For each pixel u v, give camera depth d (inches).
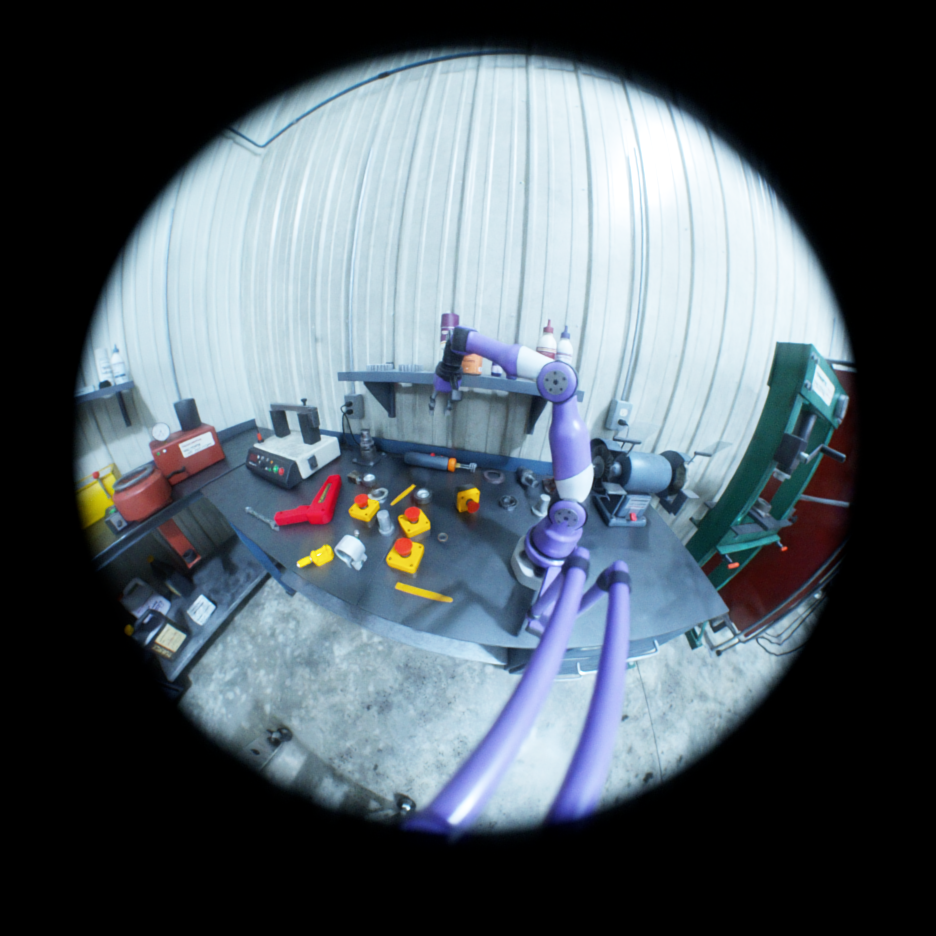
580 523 11.26
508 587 14.05
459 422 32.69
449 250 21.77
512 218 18.22
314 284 25.27
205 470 19.78
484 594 13.43
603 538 18.71
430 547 17.59
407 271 23.84
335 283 25.57
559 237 18.37
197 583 16.51
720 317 15.54
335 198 17.79
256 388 38.56
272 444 25.12
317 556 13.71
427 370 27.68
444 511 22.61
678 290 16.63
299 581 29.38
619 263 17.95
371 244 22.05
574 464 10.66
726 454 23.90
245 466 24.01
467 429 32.78
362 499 18.58
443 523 20.79
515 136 10.46
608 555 16.42
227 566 24.27
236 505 16.13
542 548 13.21
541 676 2.25
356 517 18.25
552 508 12.27
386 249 22.34
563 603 4.07
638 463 17.64
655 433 26.77
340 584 12.32
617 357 23.84
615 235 16.10
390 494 24.44
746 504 11.32
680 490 16.24
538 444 31.81
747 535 12.37
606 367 24.83
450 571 15.32
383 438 36.71
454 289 24.15
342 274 24.65
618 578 4.69
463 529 20.20
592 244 17.34
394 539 17.96
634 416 26.63
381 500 22.54
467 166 14.25
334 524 18.19
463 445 34.28
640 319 19.52
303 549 14.31
